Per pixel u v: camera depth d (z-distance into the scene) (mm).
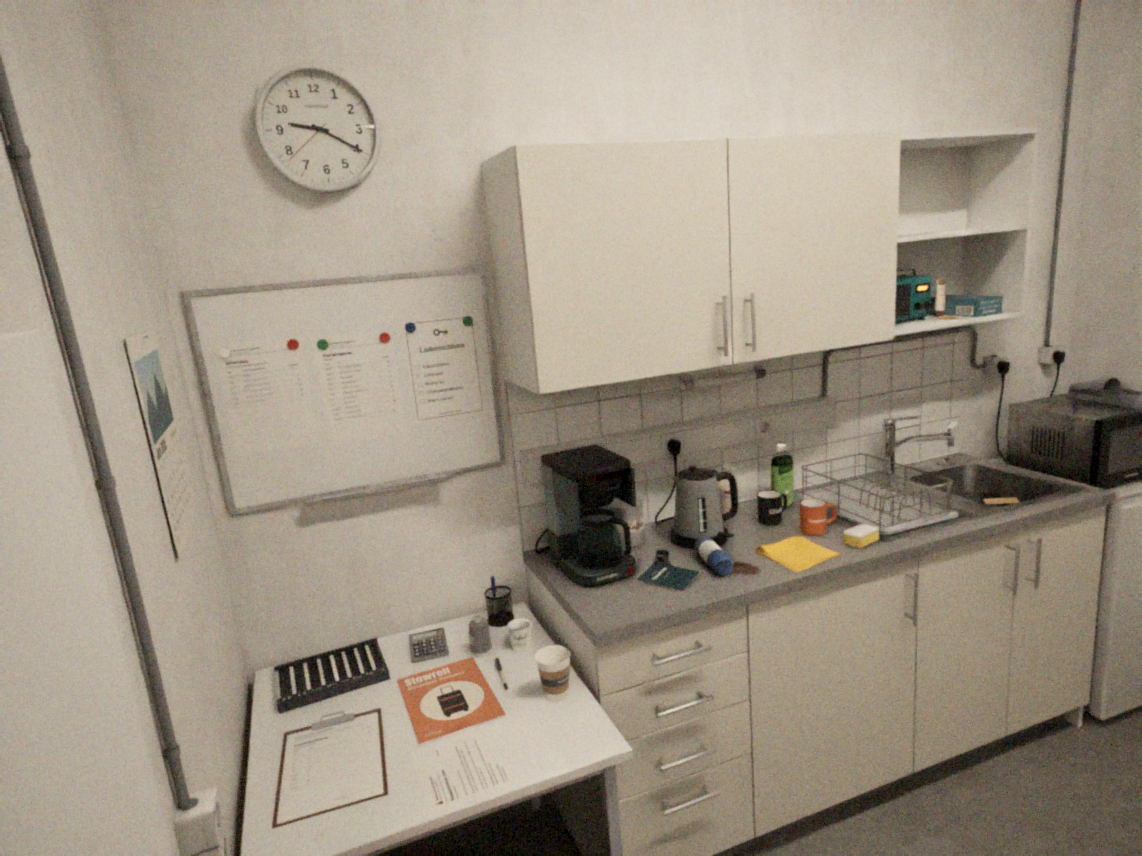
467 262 2080
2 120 891
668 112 2214
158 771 1050
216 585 1815
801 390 2594
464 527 2235
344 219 1939
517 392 2204
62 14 1312
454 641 2119
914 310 2516
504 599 2334
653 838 1997
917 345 2750
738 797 2084
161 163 1769
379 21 1880
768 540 2242
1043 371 3035
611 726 1684
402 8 1894
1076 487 2459
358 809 1499
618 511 2251
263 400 1944
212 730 1472
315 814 1493
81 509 381
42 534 325
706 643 1934
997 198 2589
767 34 2283
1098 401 2691
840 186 2113
